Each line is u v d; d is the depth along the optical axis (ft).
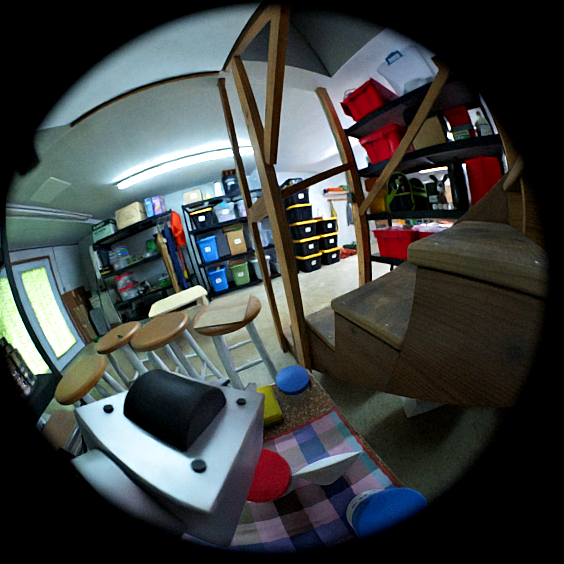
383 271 7.826
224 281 9.748
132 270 9.078
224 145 5.500
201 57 0.718
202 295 5.532
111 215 7.127
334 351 1.761
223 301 2.494
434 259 0.499
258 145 1.494
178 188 8.564
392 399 1.951
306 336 2.346
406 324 0.878
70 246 5.782
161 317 2.378
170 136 3.560
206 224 8.686
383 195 3.292
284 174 11.095
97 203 4.813
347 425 0.513
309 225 9.808
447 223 7.928
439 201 1.932
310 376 0.896
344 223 13.935
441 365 0.481
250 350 4.595
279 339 4.144
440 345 0.501
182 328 1.966
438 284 0.501
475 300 0.315
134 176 4.706
